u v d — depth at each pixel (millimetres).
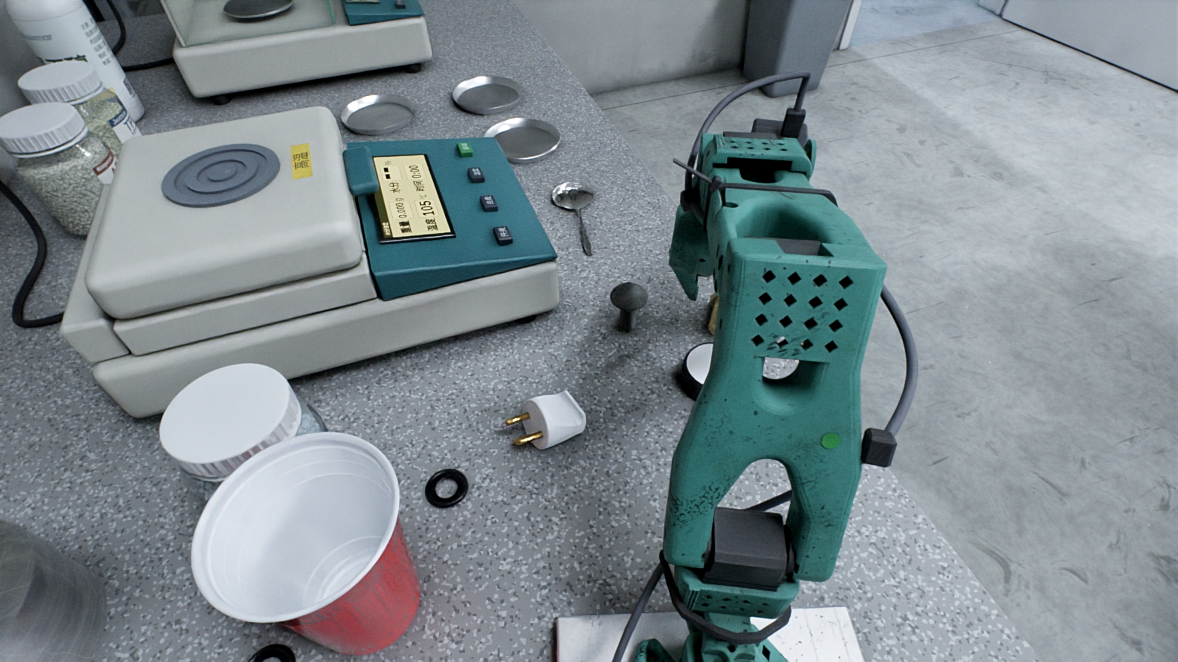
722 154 303
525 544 396
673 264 429
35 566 325
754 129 406
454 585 379
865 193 2104
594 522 406
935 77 2689
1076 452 1404
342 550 377
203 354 426
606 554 391
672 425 457
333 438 312
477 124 766
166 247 386
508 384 485
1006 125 2401
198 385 347
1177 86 2557
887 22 3110
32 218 587
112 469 438
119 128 658
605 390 480
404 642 357
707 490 235
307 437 312
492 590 376
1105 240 1917
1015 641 353
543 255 474
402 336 478
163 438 323
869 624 360
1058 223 1978
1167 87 2598
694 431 226
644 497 417
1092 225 1969
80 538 403
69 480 432
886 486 421
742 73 2740
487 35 953
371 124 767
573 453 442
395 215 477
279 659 350
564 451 443
